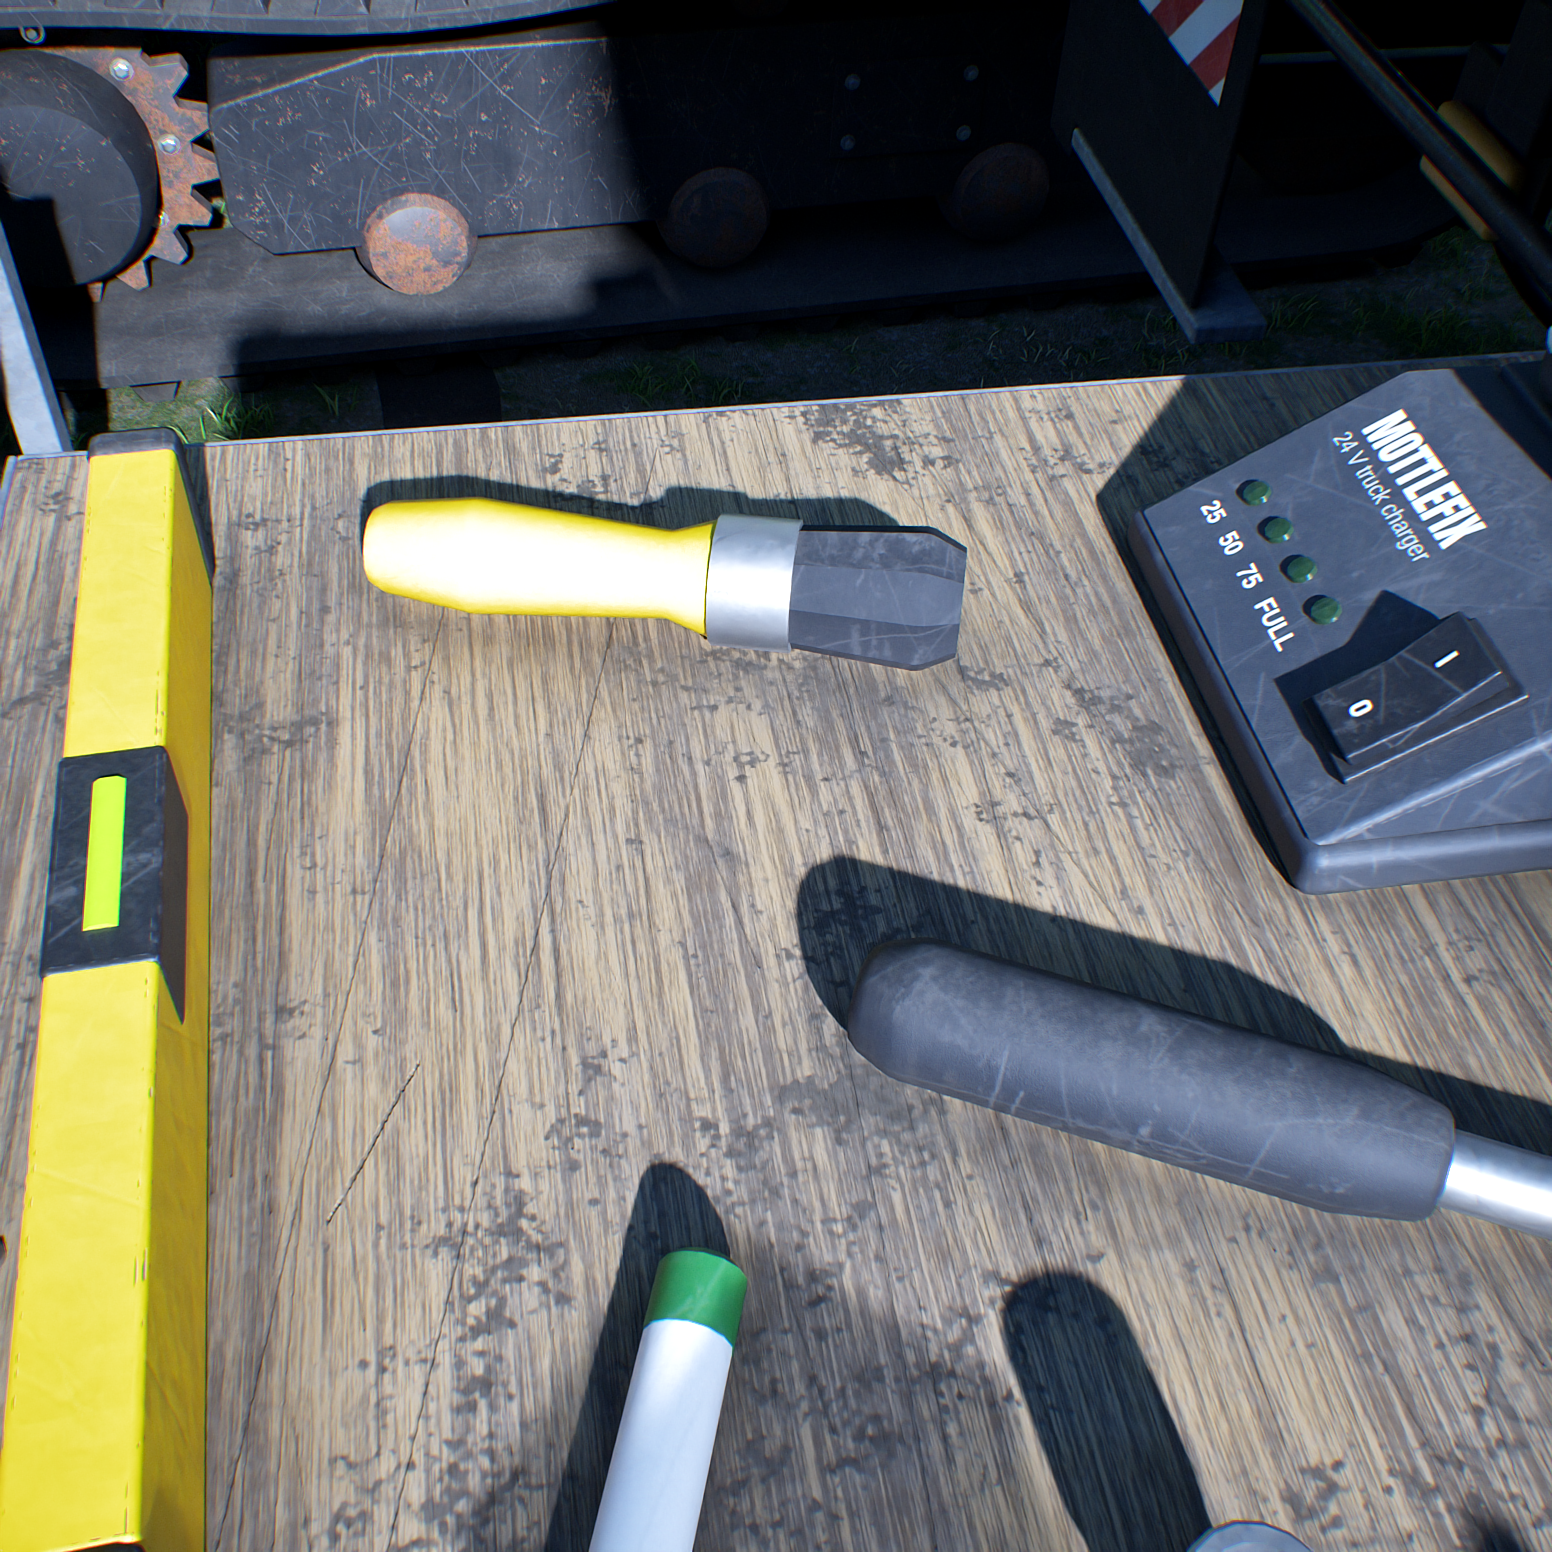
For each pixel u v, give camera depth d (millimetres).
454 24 1662
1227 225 2129
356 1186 350
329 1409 318
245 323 1912
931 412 546
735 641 452
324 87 1751
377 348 1899
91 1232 288
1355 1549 306
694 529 451
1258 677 436
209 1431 315
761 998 386
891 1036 352
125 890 338
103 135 1699
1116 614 481
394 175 1836
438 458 522
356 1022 378
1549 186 810
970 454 531
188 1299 314
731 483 518
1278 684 431
